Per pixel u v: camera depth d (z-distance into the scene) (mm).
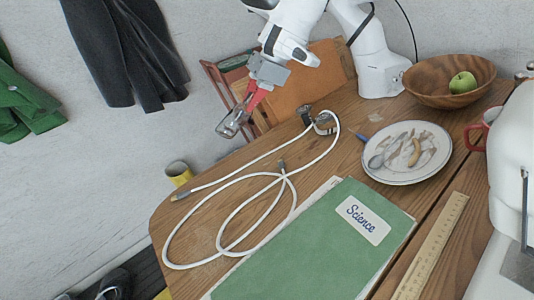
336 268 378
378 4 1006
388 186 503
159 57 1180
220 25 1475
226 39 1508
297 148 664
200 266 429
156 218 541
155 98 1172
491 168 196
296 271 385
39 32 1019
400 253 395
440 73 805
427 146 571
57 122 1016
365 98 830
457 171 513
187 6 1352
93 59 1063
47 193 1094
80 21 1007
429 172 491
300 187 543
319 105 845
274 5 537
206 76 1461
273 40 532
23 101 913
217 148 1558
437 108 695
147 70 1165
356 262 380
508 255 282
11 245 1045
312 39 1424
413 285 346
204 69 1388
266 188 547
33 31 1008
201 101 1461
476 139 573
